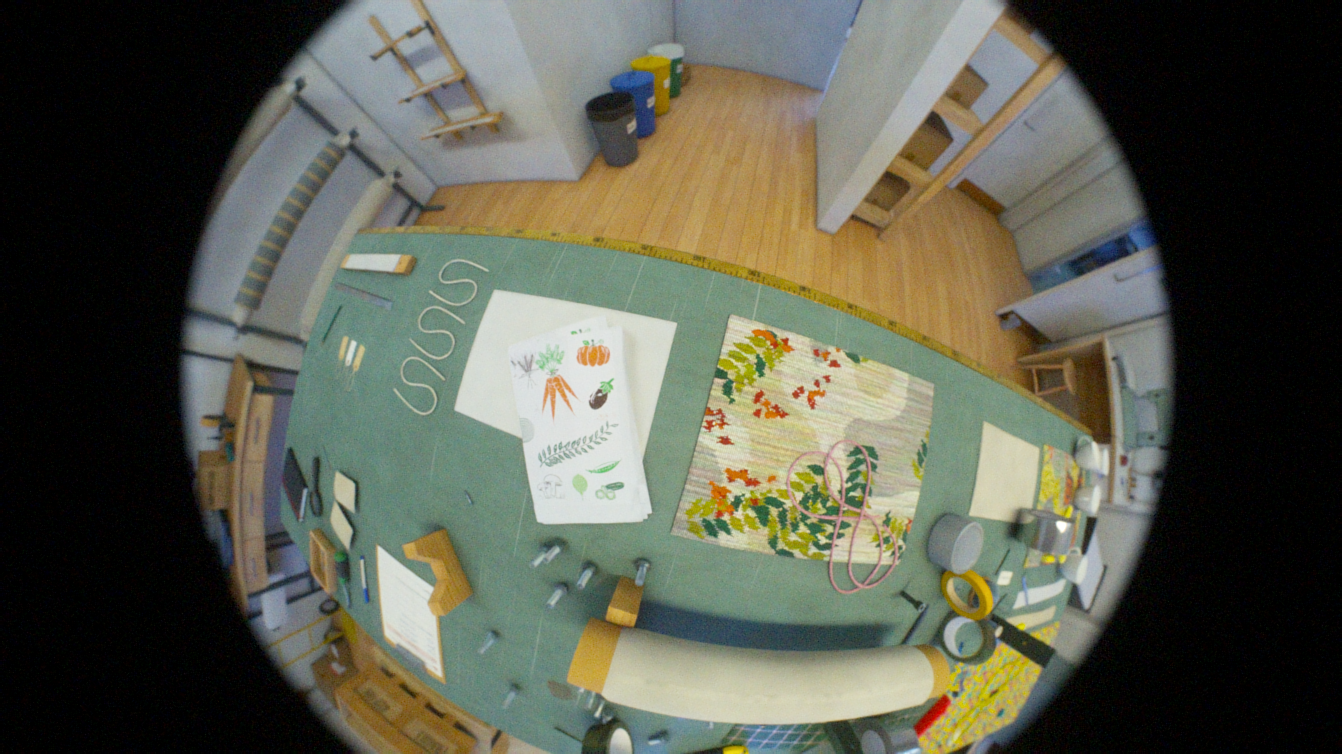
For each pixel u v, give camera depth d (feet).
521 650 0.949
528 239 1.409
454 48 1.791
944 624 0.874
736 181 5.016
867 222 4.832
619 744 0.746
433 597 0.817
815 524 1.083
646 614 1.018
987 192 4.681
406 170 4.234
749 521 1.098
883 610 0.961
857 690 0.532
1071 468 0.992
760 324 1.268
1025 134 2.475
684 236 4.721
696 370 1.239
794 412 1.187
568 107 3.612
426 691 1.651
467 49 1.868
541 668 0.927
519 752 1.693
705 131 5.424
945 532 0.951
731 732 0.812
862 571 1.024
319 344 1.350
